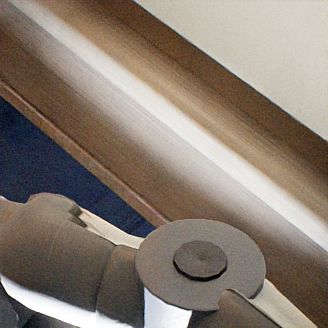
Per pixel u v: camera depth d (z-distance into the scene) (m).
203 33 0.419
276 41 0.384
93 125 0.534
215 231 0.087
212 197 0.480
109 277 0.085
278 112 0.414
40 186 1.633
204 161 0.463
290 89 0.397
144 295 0.083
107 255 0.086
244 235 0.086
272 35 0.383
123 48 0.452
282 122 0.416
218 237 0.086
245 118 0.431
